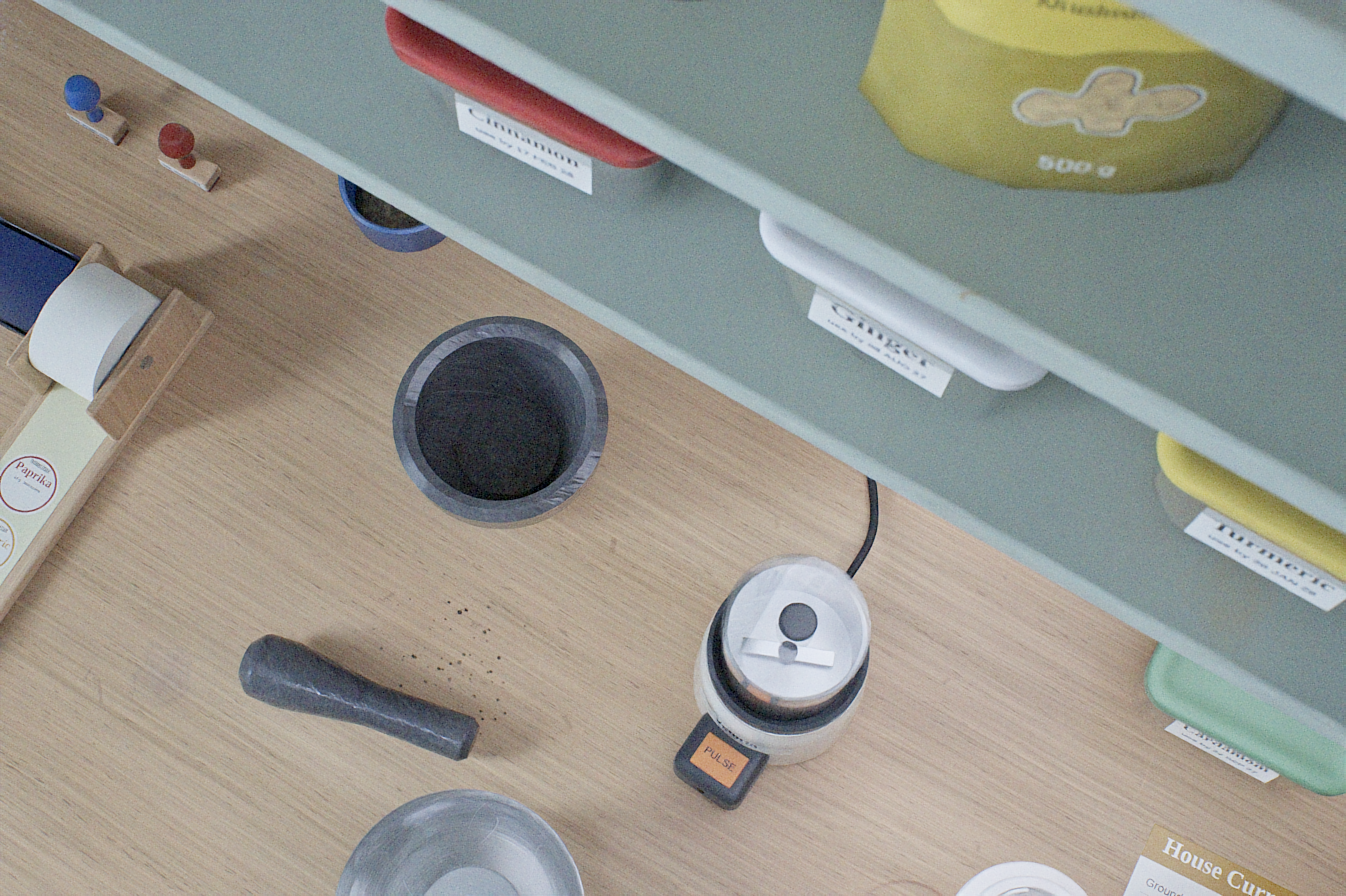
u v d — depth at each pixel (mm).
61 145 1372
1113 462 898
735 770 1201
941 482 894
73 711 1258
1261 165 636
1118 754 1259
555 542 1294
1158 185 626
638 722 1261
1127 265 625
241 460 1308
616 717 1262
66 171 1366
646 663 1272
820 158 635
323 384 1324
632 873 1234
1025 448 899
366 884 1197
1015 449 899
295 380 1324
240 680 1236
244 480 1304
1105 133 592
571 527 1297
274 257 1350
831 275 816
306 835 1238
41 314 1234
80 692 1262
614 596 1284
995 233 628
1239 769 1257
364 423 1316
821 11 650
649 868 1235
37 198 1360
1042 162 615
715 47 646
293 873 1231
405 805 1174
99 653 1269
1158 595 880
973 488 894
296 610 1279
